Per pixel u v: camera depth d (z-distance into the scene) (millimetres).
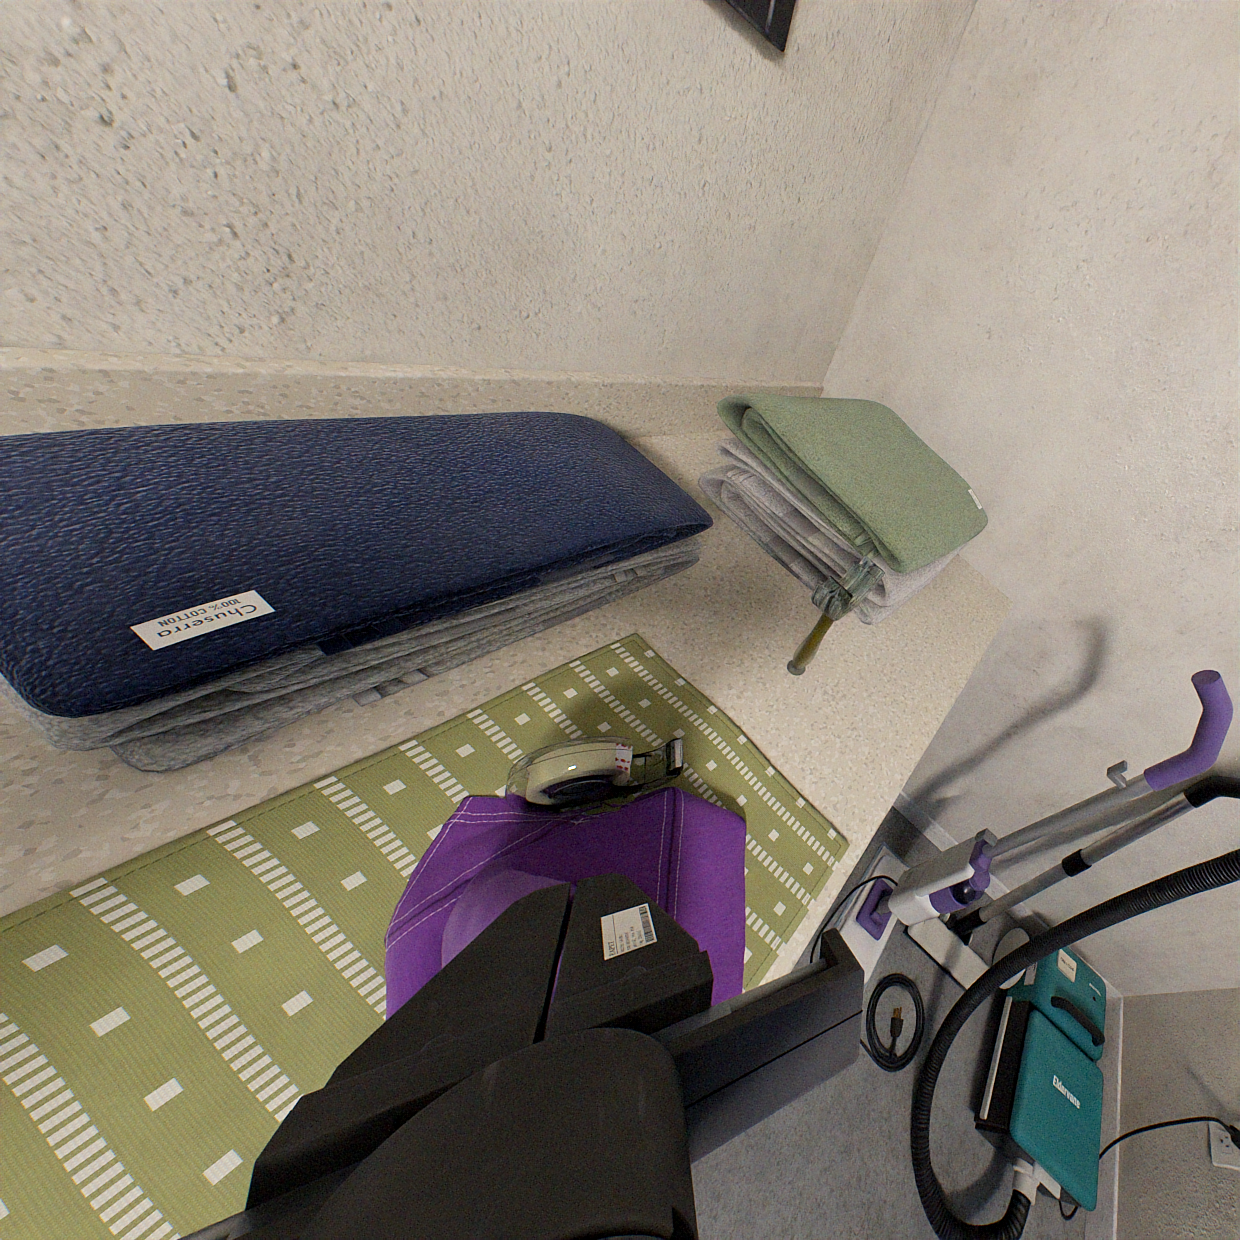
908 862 1284
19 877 193
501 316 405
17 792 205
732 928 305
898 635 614
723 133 440
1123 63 520
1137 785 601
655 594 452
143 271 260
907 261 713
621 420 556
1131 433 676
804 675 485
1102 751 950
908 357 778
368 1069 90
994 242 651
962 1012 953
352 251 314
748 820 359
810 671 493
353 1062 91
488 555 301
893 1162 870
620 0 328
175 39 224
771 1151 797
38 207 227
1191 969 1111
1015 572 862
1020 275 654
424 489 307
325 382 334
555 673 353
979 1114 943
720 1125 100
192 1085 183
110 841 209
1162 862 1006
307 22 246
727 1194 742
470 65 297
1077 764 995
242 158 259
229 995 199
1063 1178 845
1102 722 919
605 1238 59
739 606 500
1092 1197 847
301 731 264
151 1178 168
